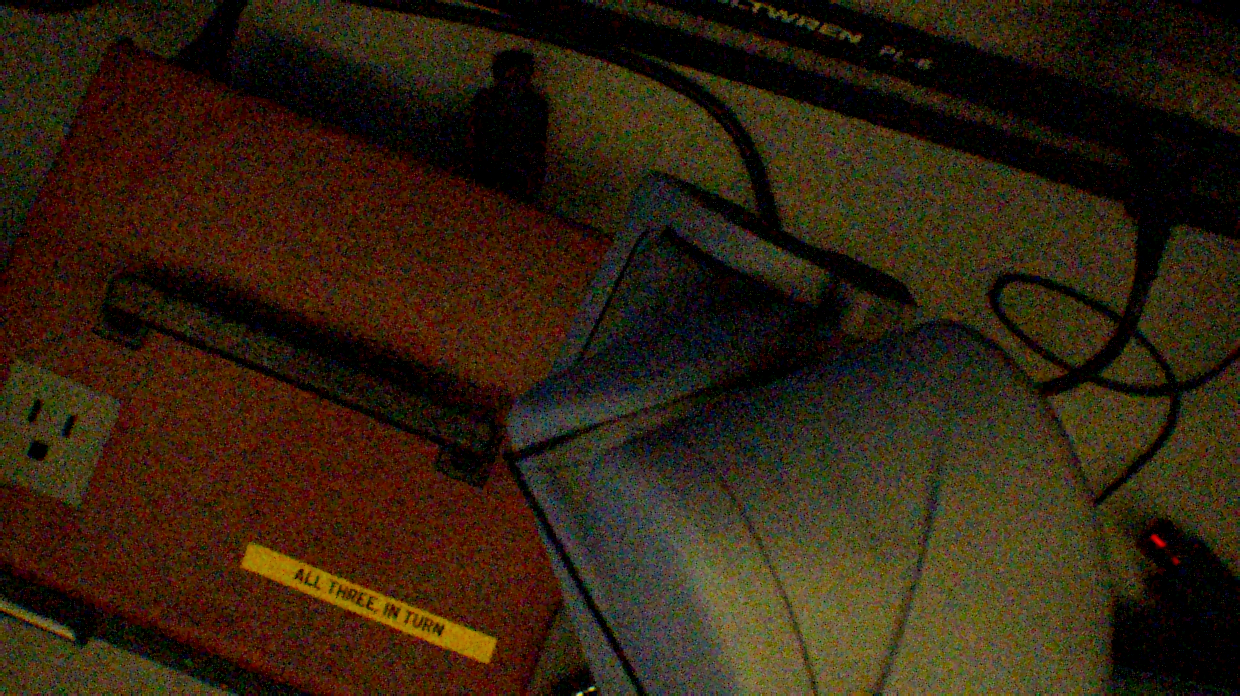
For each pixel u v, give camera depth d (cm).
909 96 94.0
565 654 89.1
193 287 78.9
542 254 81.3
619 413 42.8
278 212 80.0
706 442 37.3
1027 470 36.7
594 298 64.2
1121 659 93.0
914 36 83.6
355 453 78.4
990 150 96.2
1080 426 95.2
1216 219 96.9
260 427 78.1
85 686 85.5
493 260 81.0
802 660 35.8
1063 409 95.3
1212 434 96.2
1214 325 97.5
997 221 96.9
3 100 90.6
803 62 93.6
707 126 95.6
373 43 94.0
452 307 80.3
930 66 85.6
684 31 93.0
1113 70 84.2
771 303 54.2
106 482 76.7
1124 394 95.9
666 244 59.3
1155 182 84.7
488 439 76.1
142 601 75.9
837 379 38.2
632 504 37.0
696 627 35.9
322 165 80.7
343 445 78.4
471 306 80.4
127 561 76.1
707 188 94.9
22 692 85.0
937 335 38.8
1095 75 84.0
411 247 80.6
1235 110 84.7
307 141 80.9
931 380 37.7
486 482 79.0
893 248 95.7
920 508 36.4
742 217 60.9
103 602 75.8
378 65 93.8
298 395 78.6
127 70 80.4
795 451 36.8
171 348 78.2
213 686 86.4
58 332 77.6
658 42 94.2
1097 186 96.9
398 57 94.0
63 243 78.4
